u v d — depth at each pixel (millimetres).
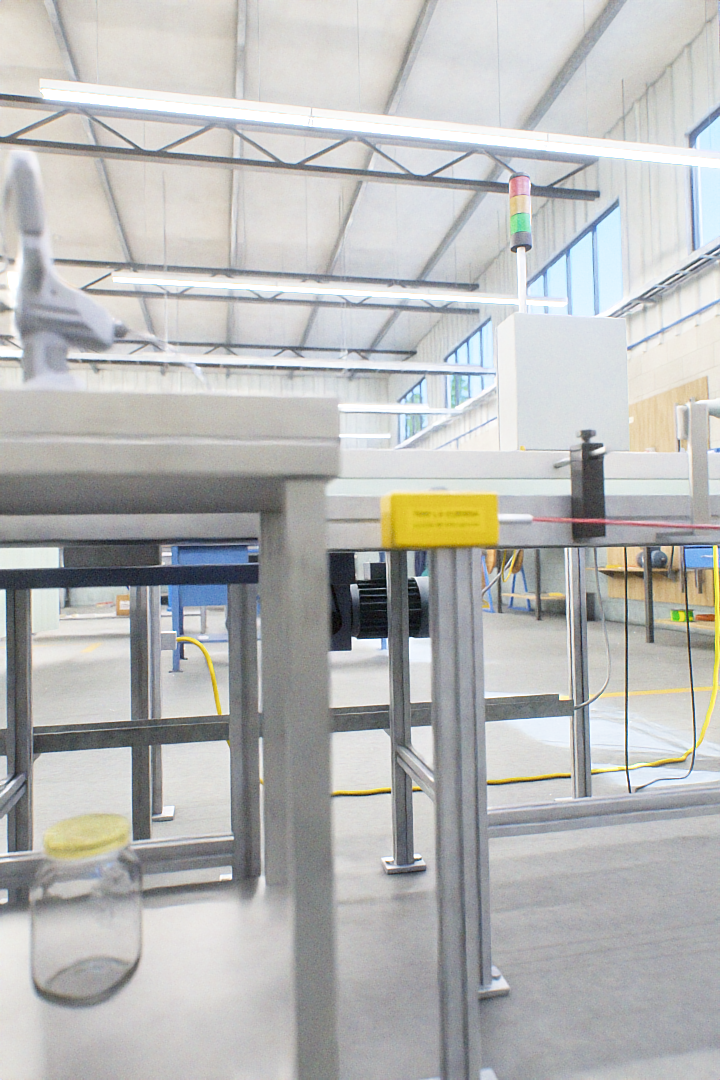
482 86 6433
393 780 1588
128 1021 696
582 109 6795
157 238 9302
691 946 1236
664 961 1193
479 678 1129
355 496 1098
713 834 1725
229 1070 626
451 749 867
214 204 8450
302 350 13853
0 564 4912
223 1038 668
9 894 1402
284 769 991
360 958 1221
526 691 3598
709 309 5768
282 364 7919
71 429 554
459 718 871
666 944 1244
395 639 1575
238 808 1048
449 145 7070
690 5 5532
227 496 760
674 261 6153
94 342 693
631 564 6888
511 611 8855
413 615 1678
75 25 5604
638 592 6780
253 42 5828
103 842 734
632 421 6834
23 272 622
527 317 1923
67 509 890
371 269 10441
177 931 865
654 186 6420
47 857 731
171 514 1085
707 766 2274
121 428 562
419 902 1415
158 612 1927
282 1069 626
